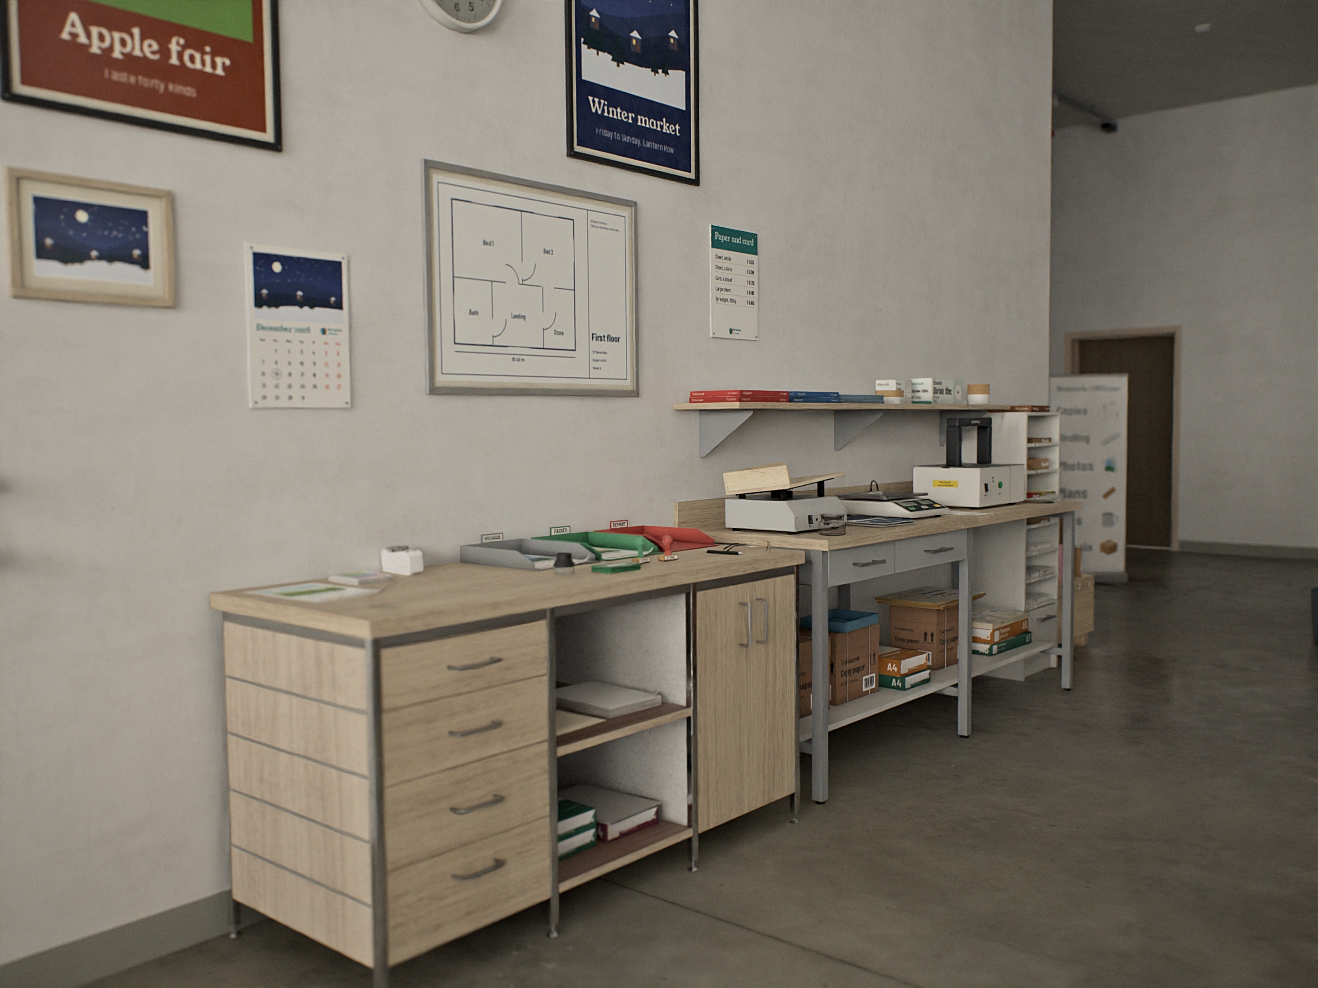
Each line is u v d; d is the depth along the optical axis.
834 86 4.991
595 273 3.917
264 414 3.026
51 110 2.607
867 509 4.658
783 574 3.658
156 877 2.849
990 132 6.123
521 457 3.706
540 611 2.874
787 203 4.759
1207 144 10.890
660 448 4.213
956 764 4.388
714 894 3.204
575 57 3.813
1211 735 4.752
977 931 2.957
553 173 3.769
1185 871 3.334
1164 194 11.164
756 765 3.583
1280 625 7.229
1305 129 10.356
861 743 4.685
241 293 2.966
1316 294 10.368
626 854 3.155
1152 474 11.529
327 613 2.581
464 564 3.447
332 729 2.617
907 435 5.568
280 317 3.042
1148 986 2.663
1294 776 4.202
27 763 2.615
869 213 5.241
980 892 3.200
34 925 2.638
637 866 3.412
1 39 2.509
